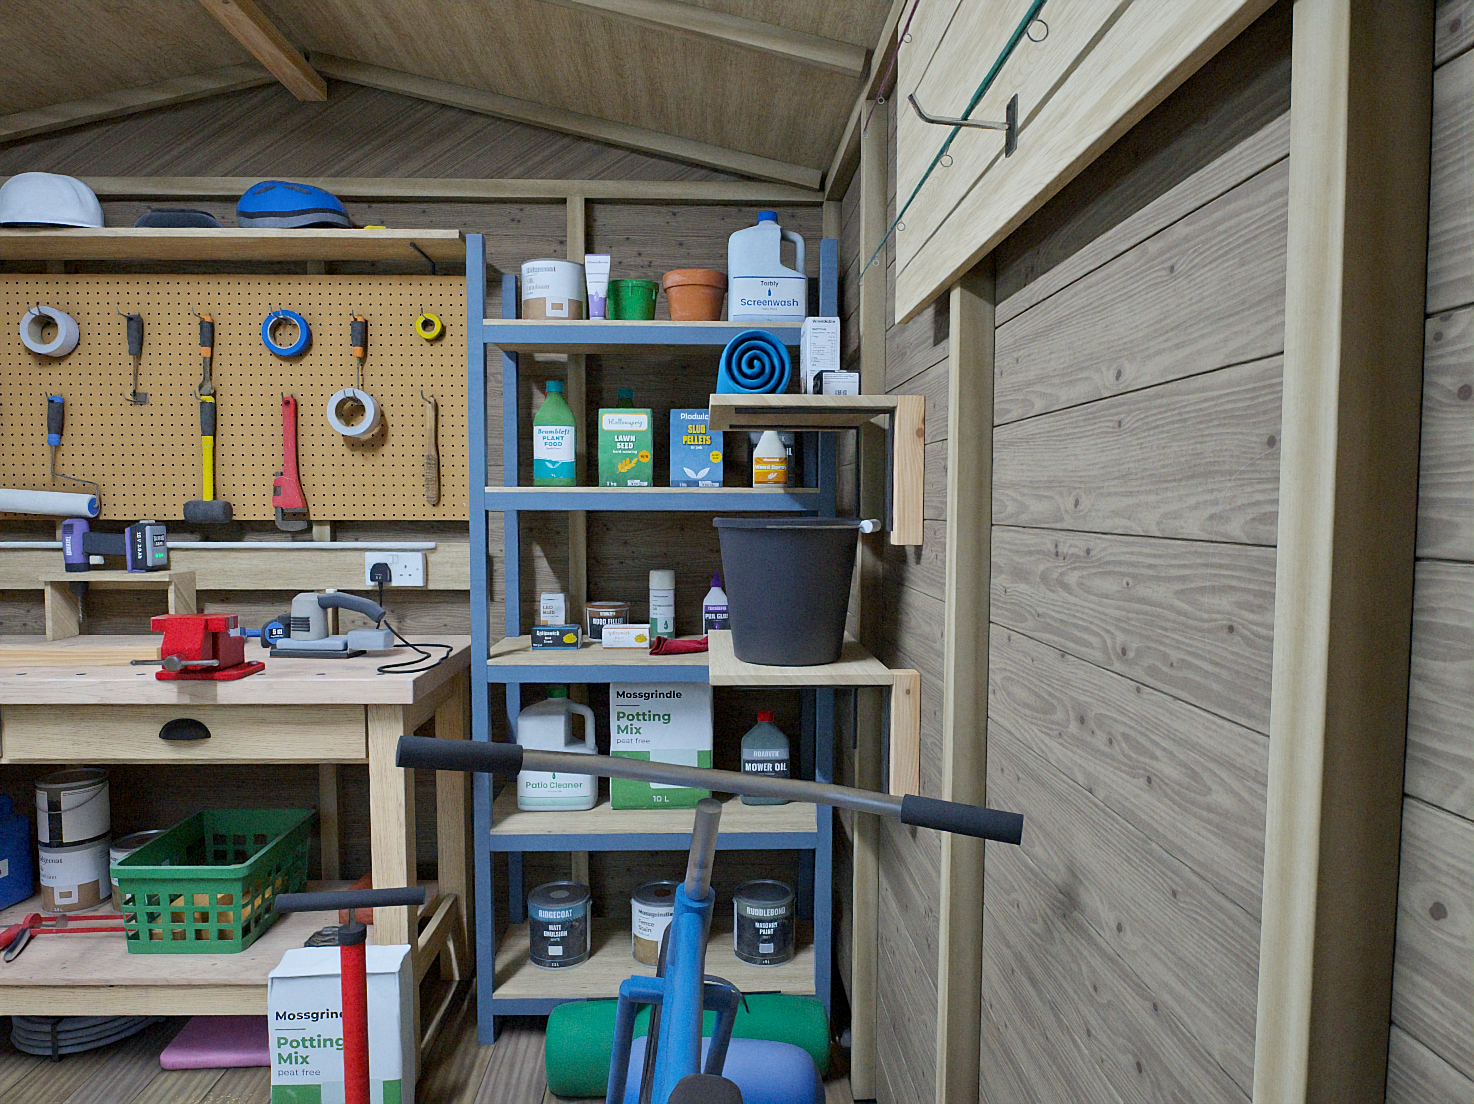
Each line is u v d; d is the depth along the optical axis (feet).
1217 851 2.129
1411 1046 1.531
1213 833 2.147
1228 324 2.088
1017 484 3.508
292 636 6.887
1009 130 2.917
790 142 7.408
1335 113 1.505
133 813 8.236
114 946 6.762
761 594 5.203
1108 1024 2.699
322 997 5.702
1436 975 1.480
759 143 7.567
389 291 7.825
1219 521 2.127
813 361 5.966
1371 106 1.484
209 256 7.706
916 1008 5.143
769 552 5.138
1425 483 1.511
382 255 7.694
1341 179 1.494
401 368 7.867
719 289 7.215
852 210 7.402
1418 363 1.511
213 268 7.980
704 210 8.093
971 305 3.766
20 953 6.633
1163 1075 2.371
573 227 7.919
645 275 8.109
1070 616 2.998
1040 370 3.266
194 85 7.633
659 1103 2.969
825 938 7.015
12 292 7.719
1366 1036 1.578
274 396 7.845
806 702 8.100
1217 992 2.124
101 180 7.762
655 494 6.772
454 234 7.188
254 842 8.288
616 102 7.378
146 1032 7.072
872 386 6.060
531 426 8.153
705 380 8.181
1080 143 2.394
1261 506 1.964
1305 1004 1.580
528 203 8.038
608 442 7.218
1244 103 2.019
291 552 7.963
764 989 7.042
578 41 6.471
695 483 7.260
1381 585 1.532
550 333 6.678
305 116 7.930
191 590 7.880
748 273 7.077
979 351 3.778
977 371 3.782
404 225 8.014
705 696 7.289
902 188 4.554
